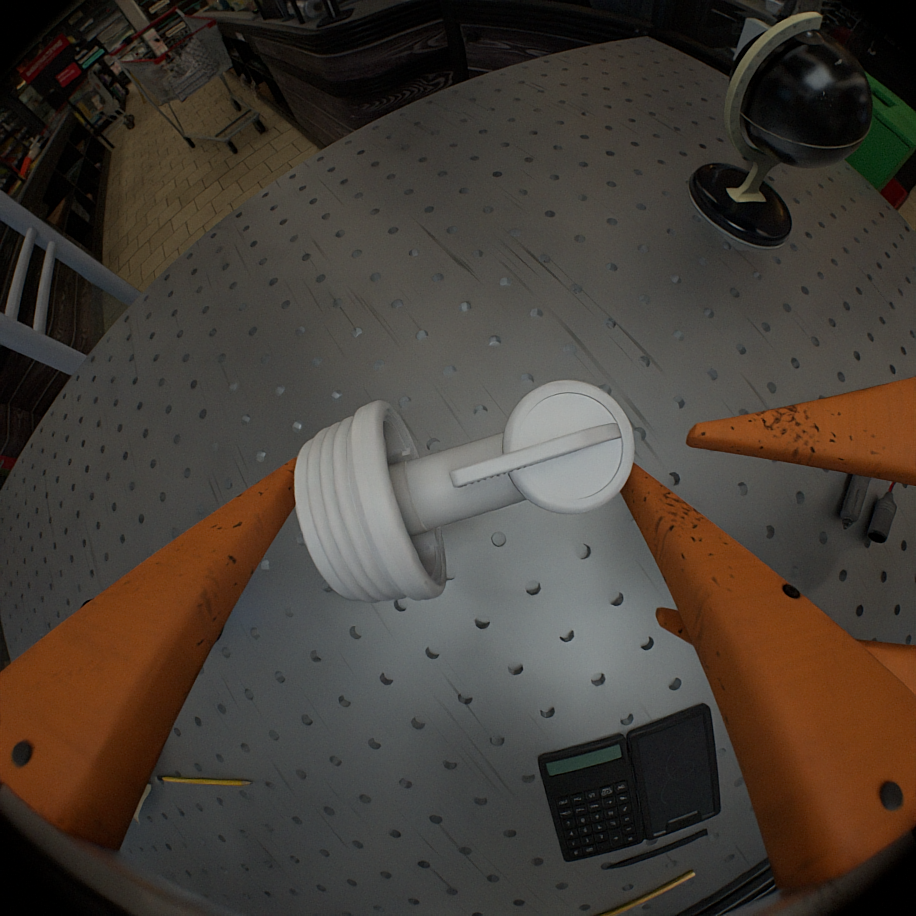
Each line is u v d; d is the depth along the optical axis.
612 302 0.340
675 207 0.355
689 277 0.334
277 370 0.376
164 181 1.963
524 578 0.300
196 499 0.360
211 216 1.682
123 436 0.400
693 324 0.324
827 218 0.326
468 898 0.232
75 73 1.544
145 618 0.051
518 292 0.355
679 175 0.365
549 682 0.279
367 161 0.436
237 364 0.388
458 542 0.314
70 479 0.409
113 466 0.394
